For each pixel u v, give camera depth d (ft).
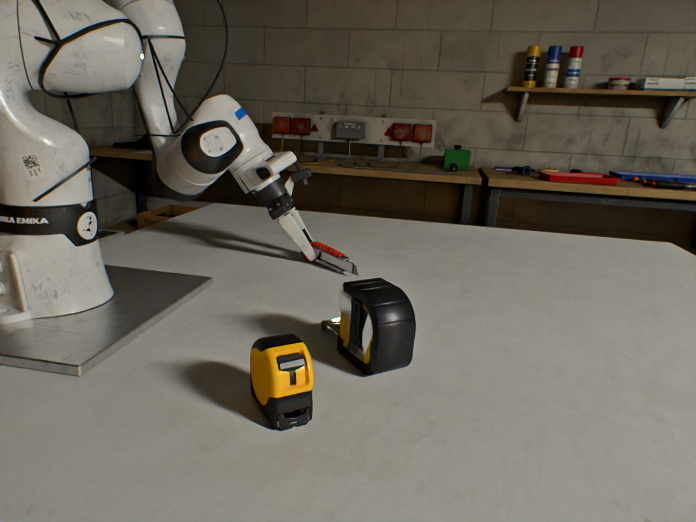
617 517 1.245
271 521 1.172
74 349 1.845
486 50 8.711
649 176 7.912
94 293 2.236
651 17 8.120
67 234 2.105
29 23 1.872
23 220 2.018
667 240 8.906
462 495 1.285
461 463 1.404
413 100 9.160
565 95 8.643
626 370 2.003
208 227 4.051
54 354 1.802
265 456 1.389
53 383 1.699
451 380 1.849
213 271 2.953
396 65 9.067
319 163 8.237
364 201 9.823
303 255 3.293
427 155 9.357
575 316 2.546
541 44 8.521
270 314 2.366
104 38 1.979
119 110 9.845
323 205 10.013
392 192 9.666
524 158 9.030
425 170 8.074
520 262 3.496
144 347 1.980
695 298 2.926
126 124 10.101
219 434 1.473
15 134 1.942
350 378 1.824
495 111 8.929
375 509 1.223
